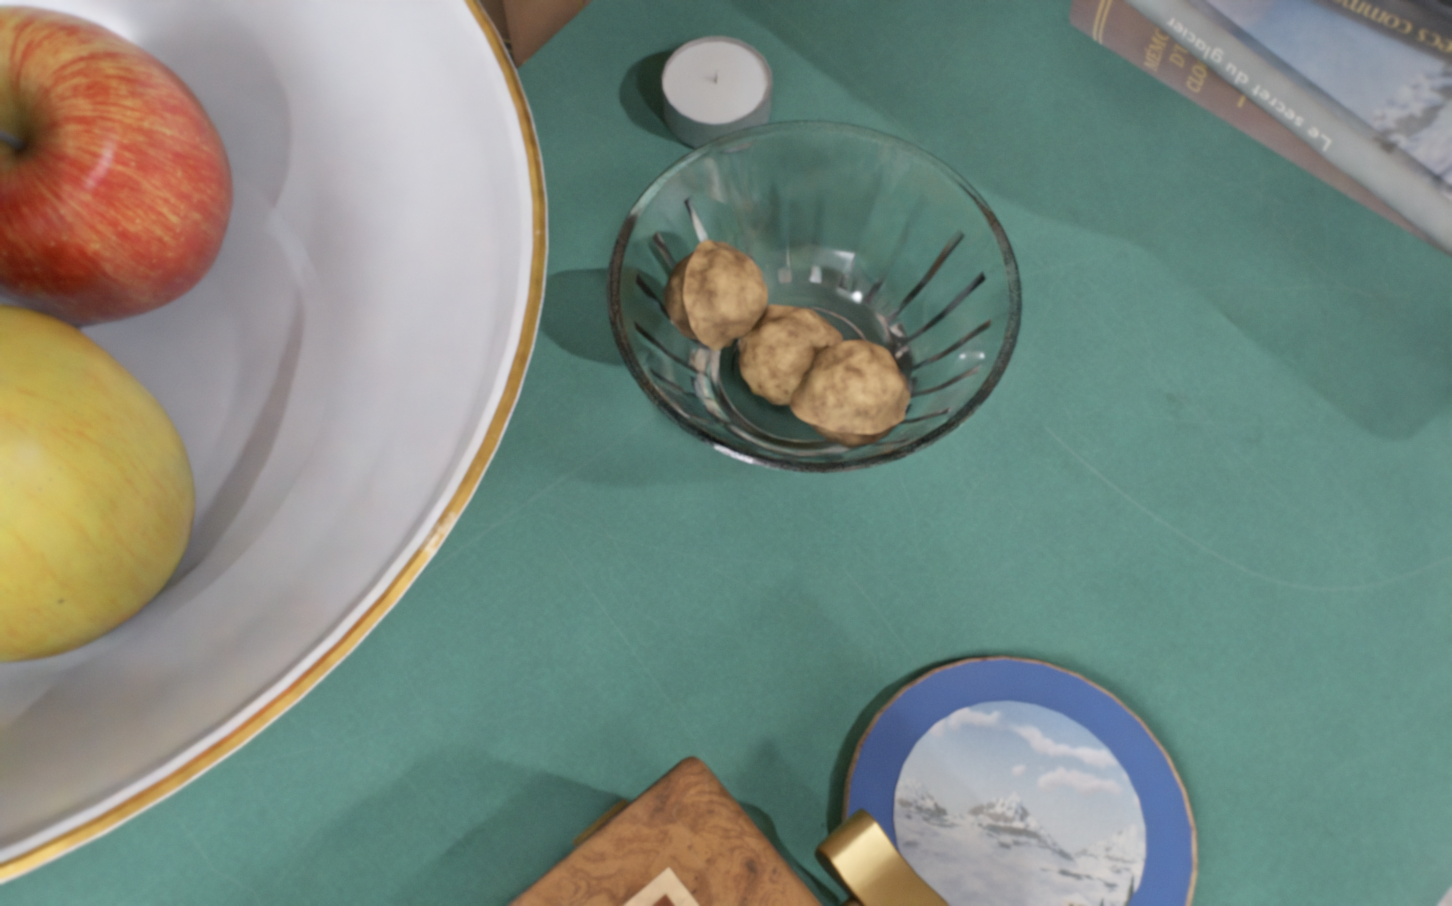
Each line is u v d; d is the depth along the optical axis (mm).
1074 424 456
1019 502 444
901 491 446
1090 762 404
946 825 396
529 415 455
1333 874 399
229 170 388
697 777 336
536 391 459
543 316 471
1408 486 448
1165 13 451
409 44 377
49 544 310
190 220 365
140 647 351
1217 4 444
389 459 351
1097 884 390
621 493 444
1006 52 520
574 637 424
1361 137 423
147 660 346
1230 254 484
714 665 421
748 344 427
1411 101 428
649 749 410
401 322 377
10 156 351
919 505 444
